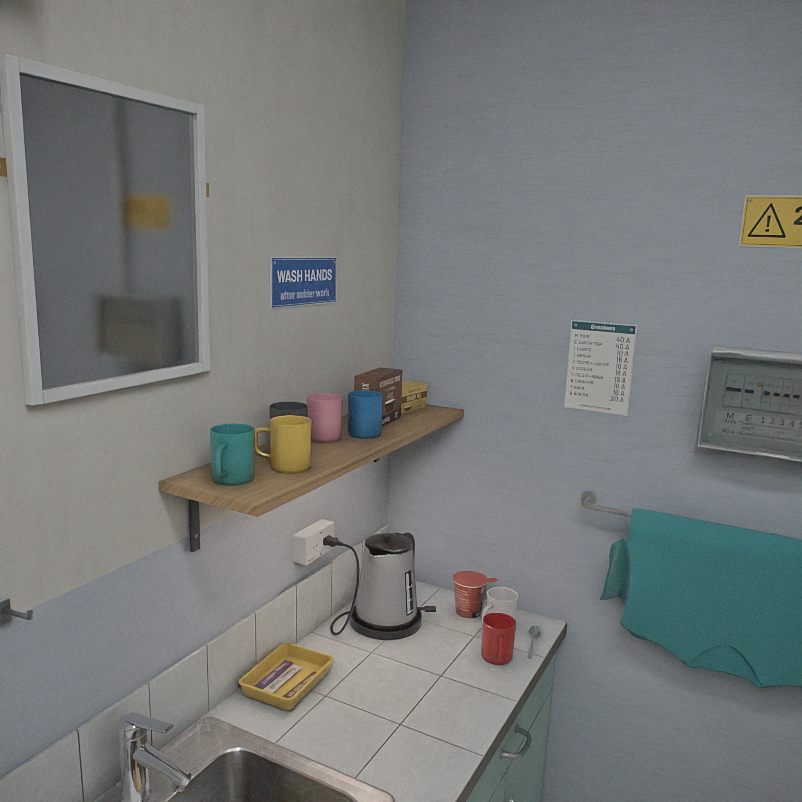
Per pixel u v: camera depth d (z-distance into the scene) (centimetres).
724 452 161.8
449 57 175.6
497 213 176.9
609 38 157.8
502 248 177.9
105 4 104.5
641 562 165.6
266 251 144.2
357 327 179.1
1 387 98.4
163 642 133.1
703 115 151.8
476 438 190.5
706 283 157.3
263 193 141.0
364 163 171.8
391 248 188.9
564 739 194.0
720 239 154.5
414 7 177.5
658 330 163.9
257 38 133.6
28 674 108.3
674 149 155.6
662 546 163.7
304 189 152.5
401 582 174.3
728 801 175.5
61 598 111.7
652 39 153.8
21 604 105.6
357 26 161.6
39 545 107.0
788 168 146.2
